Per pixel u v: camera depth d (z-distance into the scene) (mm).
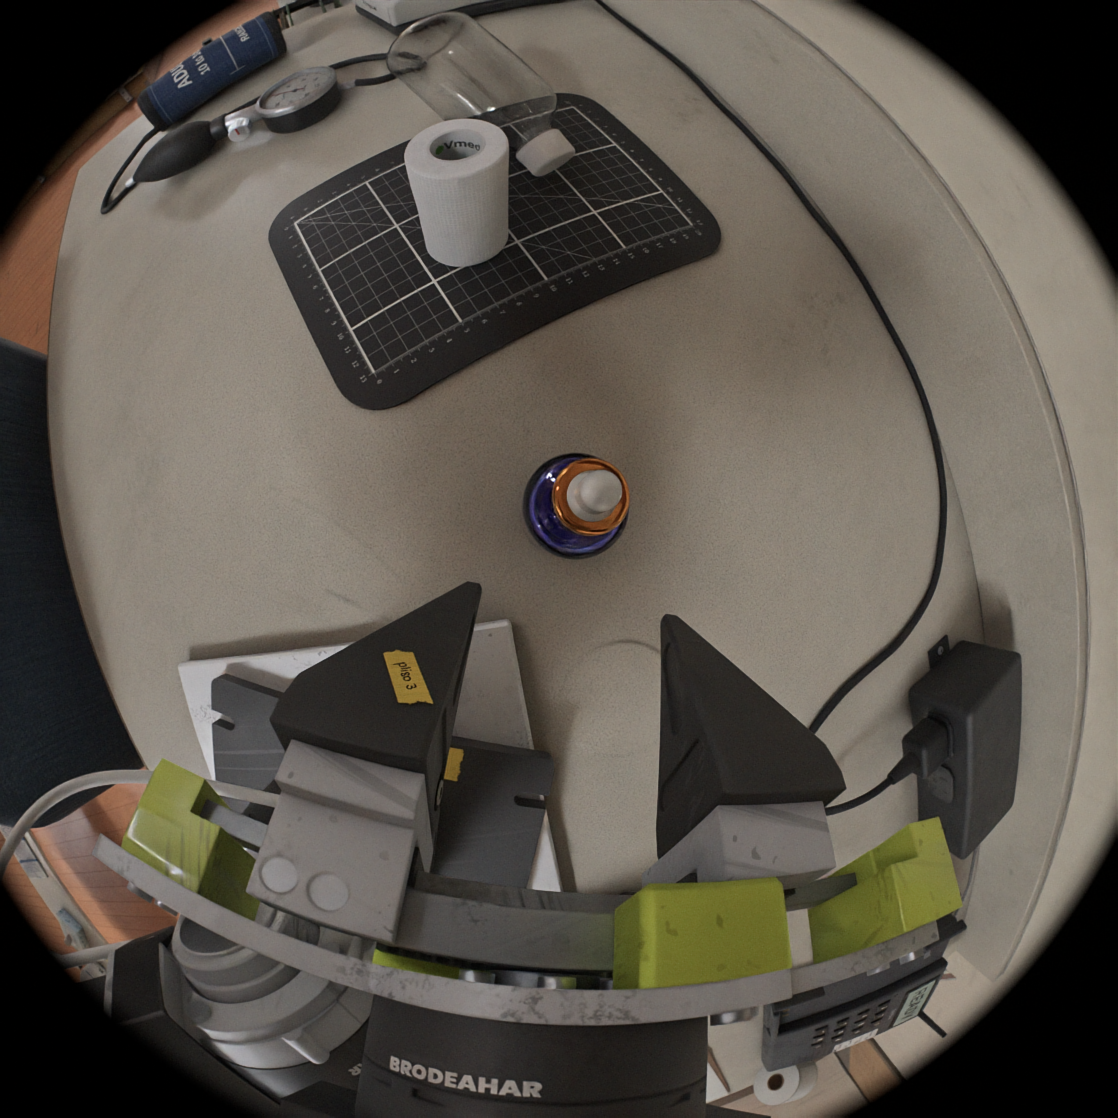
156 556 212
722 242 228
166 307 206
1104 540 129
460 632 97
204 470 213
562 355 224
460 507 223
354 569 220
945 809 211
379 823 61
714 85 220
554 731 229
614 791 232
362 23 201
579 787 231
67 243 189
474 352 218
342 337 214
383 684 77
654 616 230
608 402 226
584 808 231
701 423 230
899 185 157
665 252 223
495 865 208
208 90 171
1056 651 172
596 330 225
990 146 85
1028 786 200
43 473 235
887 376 237
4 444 181
